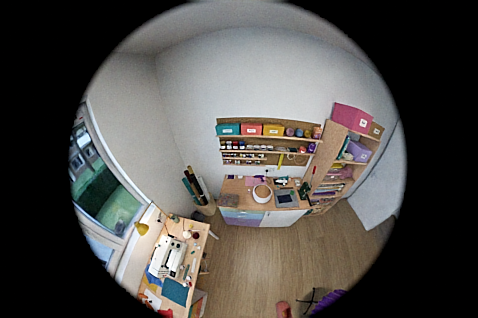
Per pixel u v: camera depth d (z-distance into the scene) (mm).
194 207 1762
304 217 1570
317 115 782
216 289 728
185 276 506
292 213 1070
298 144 1019
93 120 217
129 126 539
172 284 404
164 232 851
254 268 997
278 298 548
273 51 497
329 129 744
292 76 613
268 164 1260
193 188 1321
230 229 1557
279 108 831
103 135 314
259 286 756
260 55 542
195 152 1302
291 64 543
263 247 1259
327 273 620
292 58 503
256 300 574
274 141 1047
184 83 744
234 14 216
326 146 817
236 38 451
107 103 277
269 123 930
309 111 780
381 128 345
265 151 1026
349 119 493
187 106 907
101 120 270
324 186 1023
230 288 752
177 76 690
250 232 1495
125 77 332
